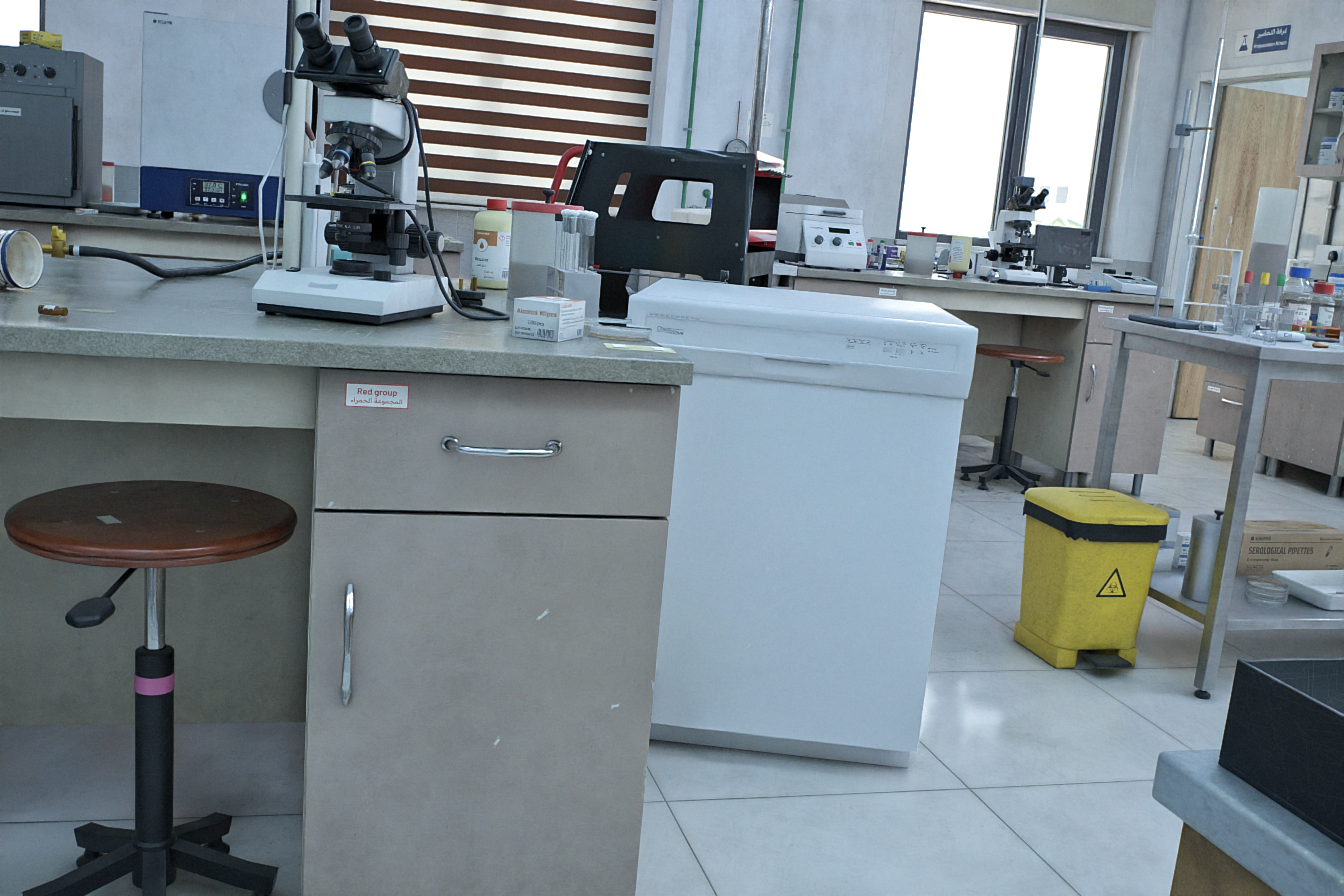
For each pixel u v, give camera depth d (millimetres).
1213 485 5844
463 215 6952
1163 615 3686
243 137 4228
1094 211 8030
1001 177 7852
